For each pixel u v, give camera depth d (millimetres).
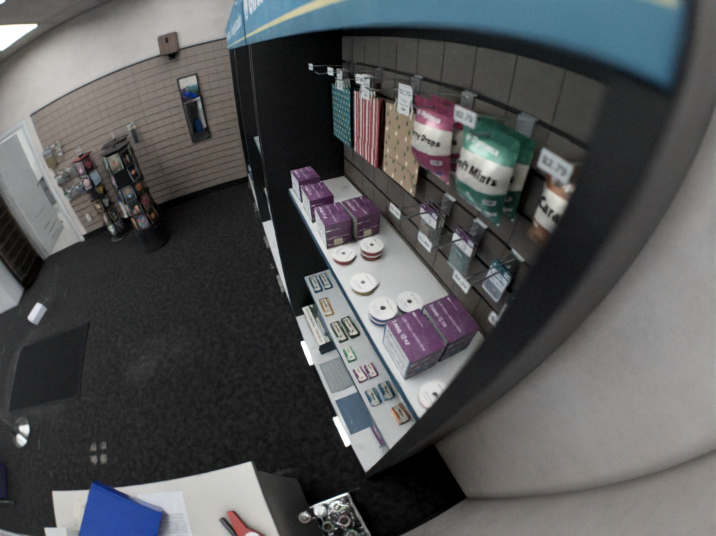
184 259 2743
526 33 77
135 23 1744
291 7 298
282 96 1038
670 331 278
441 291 906
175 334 2091
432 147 562
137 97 2348
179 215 3344
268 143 1159
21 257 2149
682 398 244
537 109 406
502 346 173
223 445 1503
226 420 1632
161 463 1331
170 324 2158
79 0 965
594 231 96
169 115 2716
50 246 2880
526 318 148
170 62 2294
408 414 1165
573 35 60
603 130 77
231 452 1476
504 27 84
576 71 305
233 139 3353
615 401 396
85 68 1739
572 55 296
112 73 1976
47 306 2147
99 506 414
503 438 813
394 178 921
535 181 476
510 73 421
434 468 1440
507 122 483
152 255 2790
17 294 2121
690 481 152
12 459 839
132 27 1758
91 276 2531
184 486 668
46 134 1872
